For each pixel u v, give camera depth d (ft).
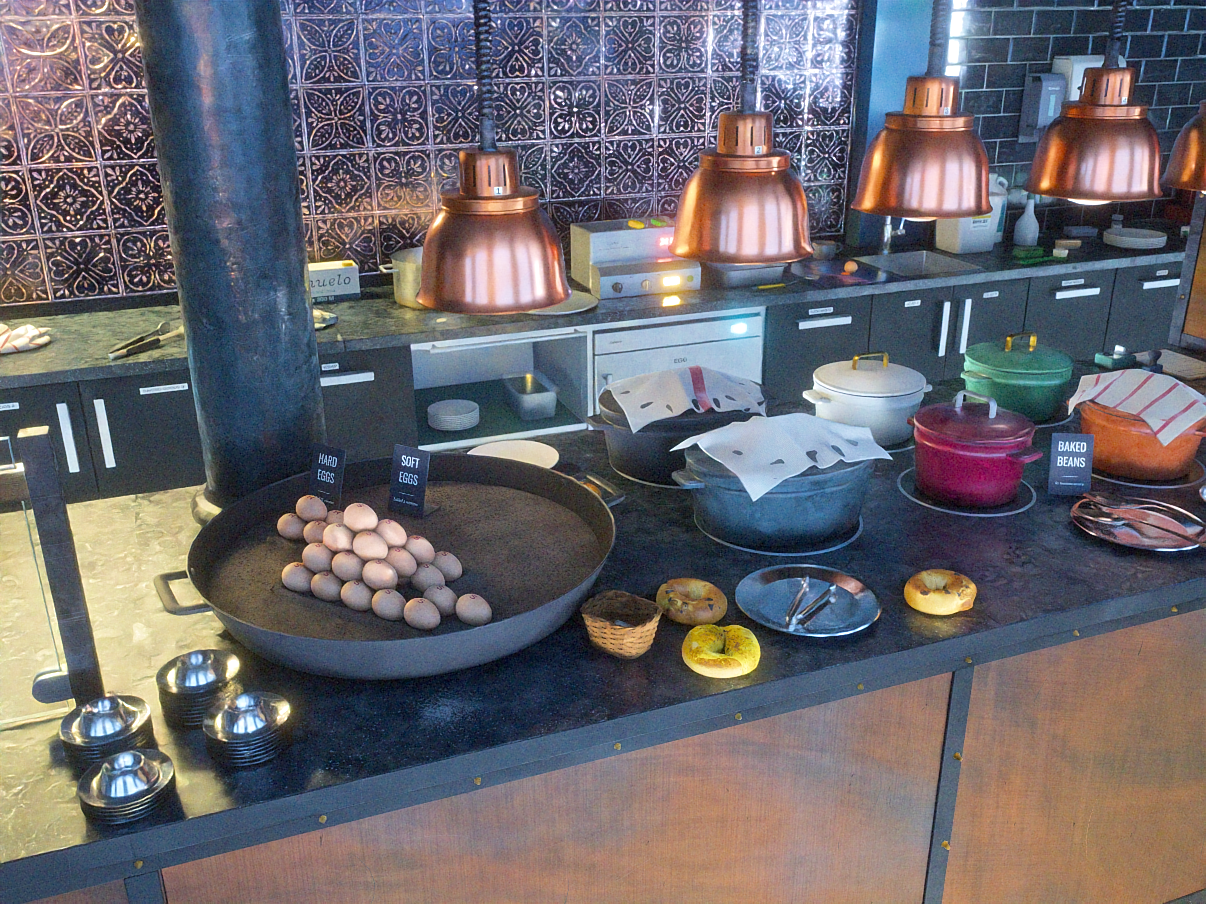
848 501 6.378
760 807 5.462
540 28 12.348
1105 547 6.314
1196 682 6.404
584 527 6.216
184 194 5.948
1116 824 6.606
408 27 11.853
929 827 5.986
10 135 10.868
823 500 6.250
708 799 5.314
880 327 12.912
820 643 5.380
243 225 6.011
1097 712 6.167
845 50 13.789
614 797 5.093
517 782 4.858
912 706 5.606
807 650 5.322
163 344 10.514
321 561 5.451
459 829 4.832
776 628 5.424
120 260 11.622
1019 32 14.233
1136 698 6.251
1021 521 6.644
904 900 6.126
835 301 12.559
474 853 4.909
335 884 4.695
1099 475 7.280
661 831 5.275
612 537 5.792
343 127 11.964
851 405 7.678
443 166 12.499
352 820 4.592
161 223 11.642
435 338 10.925
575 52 12.589
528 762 4.775
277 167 6.050
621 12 12.616
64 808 4.302
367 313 11.545
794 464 6.187
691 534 6.516
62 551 4.590
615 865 5.243
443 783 4.695
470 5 11.997
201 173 5.878
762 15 13.239
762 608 5.677
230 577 5.692
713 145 13.595
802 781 5.505
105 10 10.792
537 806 4.946
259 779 4.456
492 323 11.130
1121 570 6.054
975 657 5.624
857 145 14.198
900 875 6.038
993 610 5.662
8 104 10.772
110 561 6.254
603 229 12.730
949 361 13.461
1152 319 14.445
